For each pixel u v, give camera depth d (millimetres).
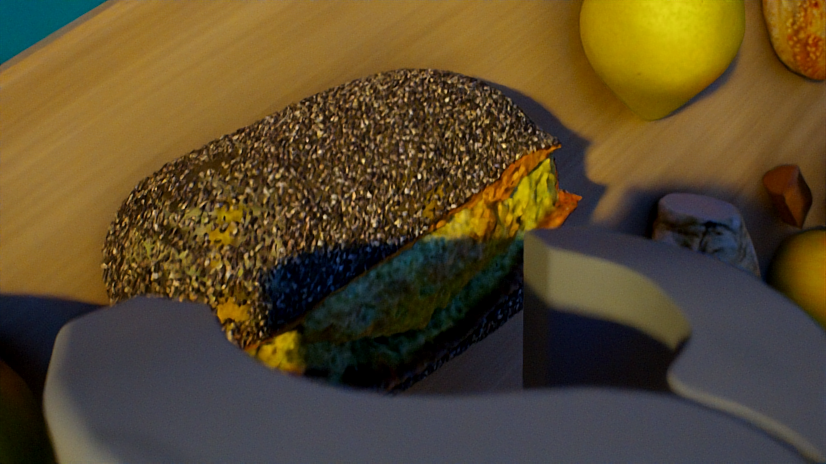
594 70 341
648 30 283
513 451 75
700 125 400
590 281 128
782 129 456
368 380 235
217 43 235
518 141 250
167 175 217
